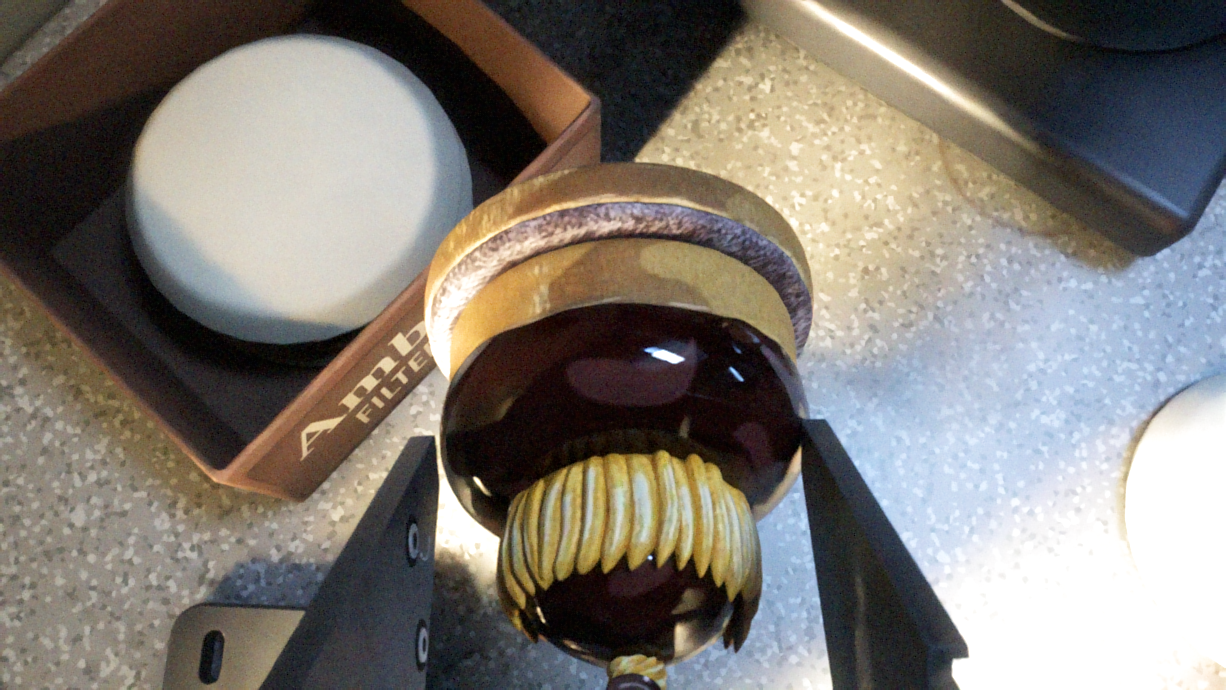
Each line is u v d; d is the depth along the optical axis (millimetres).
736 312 166
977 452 323
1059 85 316
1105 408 328
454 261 178
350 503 313
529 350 157
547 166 272
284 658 105
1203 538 303
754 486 171
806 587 311
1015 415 326
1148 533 308
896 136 350
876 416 325
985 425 325
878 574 120
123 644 301
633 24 358
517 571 153
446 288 180
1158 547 306
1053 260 340
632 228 168
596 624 152
